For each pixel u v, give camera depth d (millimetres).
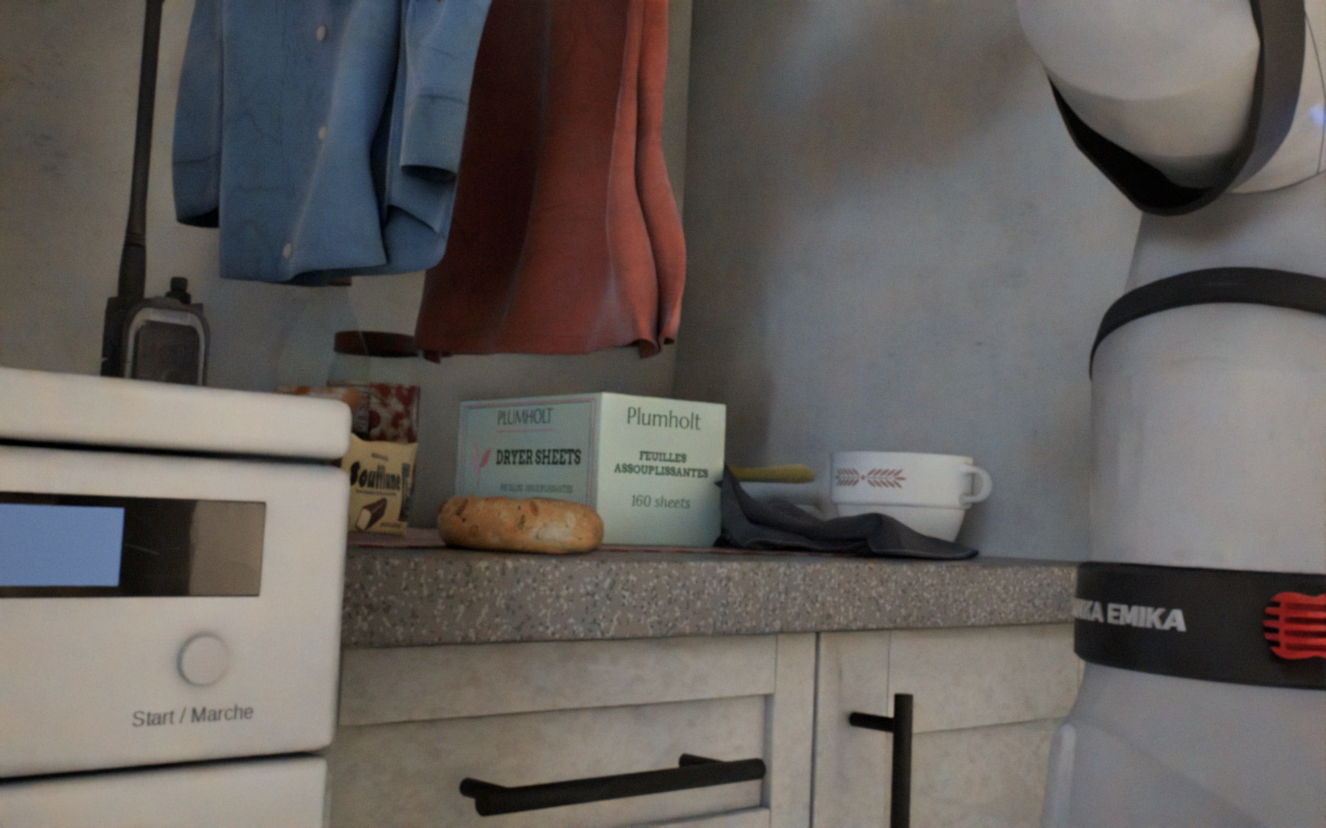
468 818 755
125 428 478
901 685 993
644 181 1094
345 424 535
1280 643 464
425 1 936
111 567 470
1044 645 1115
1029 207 1396
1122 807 498
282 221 1051
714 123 1699
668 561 794
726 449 1636
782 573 854
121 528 473
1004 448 1389
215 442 500
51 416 462
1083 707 524
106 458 473
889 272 1503
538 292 1161
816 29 1605
